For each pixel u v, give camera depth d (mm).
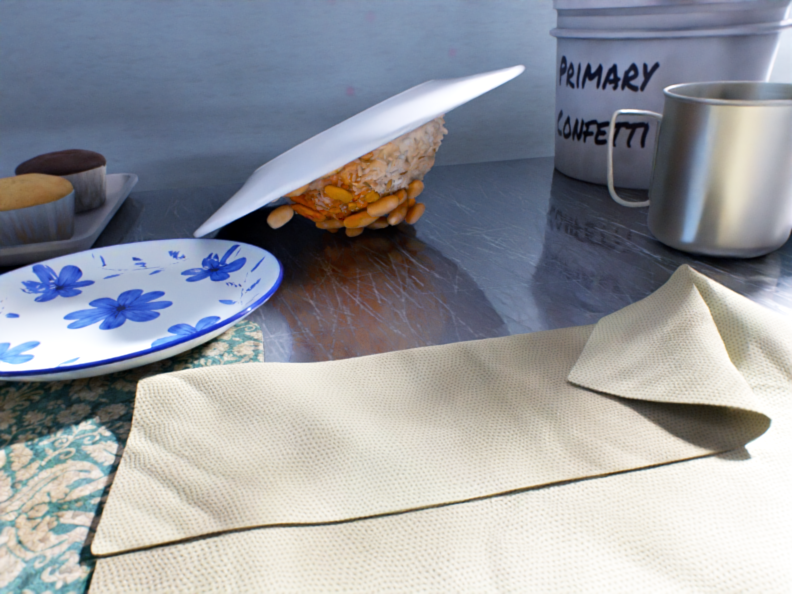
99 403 233
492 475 190
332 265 359
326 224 395
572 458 196
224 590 153
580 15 450
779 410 214
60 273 335
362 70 613
